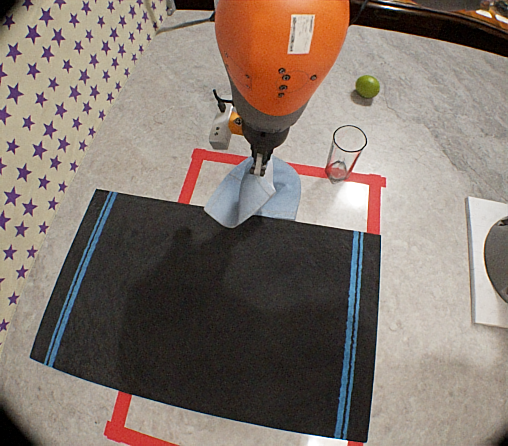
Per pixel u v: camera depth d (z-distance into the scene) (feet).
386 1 3.445
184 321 1.853
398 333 1.800
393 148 2.376
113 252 2.053
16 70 1.593
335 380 1.691
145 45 2.963
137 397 1.679
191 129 2.505
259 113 1.100
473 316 1.793
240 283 1.945
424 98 2.604
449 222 2.098
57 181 2.168
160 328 1.837
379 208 2.158
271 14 0.685
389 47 2.910
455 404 1.606
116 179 2.319
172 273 1.983
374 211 2.149
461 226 2.082
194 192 2.251
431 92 2.637
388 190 2.218
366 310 1.853
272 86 0.904
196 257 2.025
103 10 2.222
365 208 2.161
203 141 2.449
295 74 0.853
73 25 1.958
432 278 1.935
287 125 1.212
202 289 1.934
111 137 2.500
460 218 2.108
